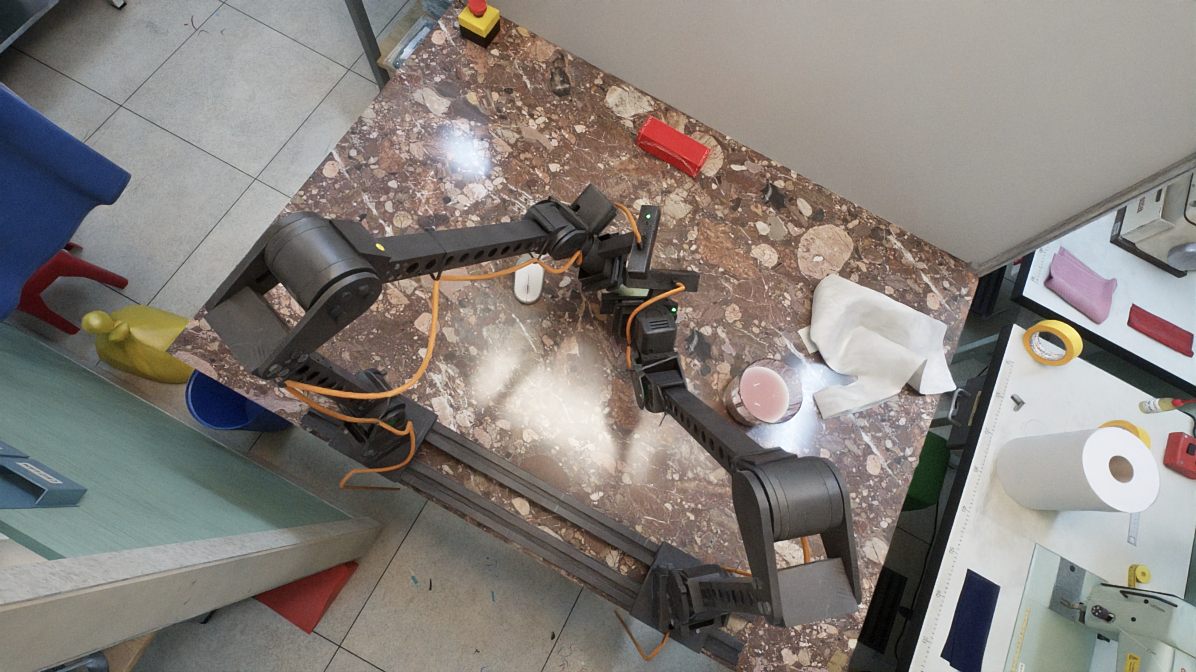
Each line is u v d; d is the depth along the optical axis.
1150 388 1.540
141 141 2.004
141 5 2.151
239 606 1.652
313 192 1.106
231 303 0.462
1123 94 0.800
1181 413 1.321
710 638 0.938
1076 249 1.414
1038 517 1.211
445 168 1.153
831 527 0.460
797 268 1.185
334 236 0.457
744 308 1.145
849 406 1.060
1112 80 0.792
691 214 1.190
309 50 2.182
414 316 1.062
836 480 0.462
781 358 1.125
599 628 1.748
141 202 1.944
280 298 1.042
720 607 0.673
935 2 0.815
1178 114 0.789
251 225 1.967
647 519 1.011
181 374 1.729
